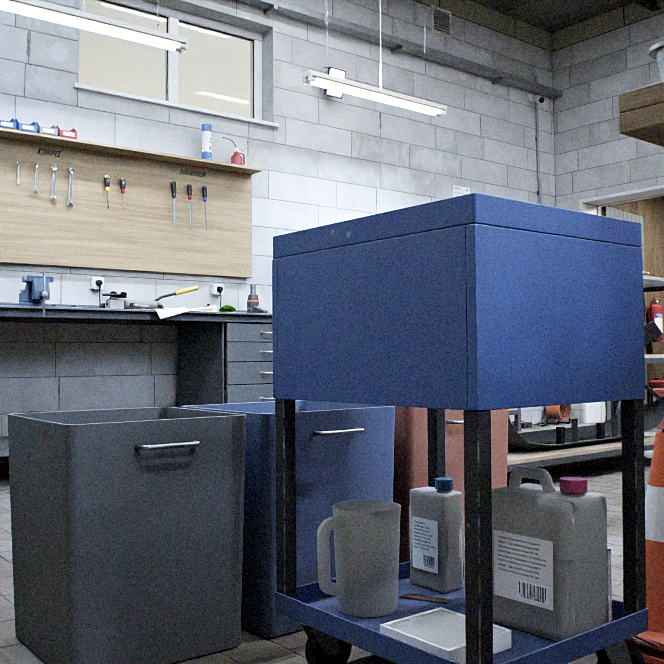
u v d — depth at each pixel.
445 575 1.656
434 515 1.677
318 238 1.467
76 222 4.697
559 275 1.291
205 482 1.674
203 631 1.666
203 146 5.163
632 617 1.391
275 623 1.778
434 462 1.808
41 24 4.637
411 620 1.410
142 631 1.582
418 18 6.555
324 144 5.906
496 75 6.962
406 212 1.285
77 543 1.505
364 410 1.943
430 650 1.282
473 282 1.171
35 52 4.611
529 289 1.242
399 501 2.063
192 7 5.318
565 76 7.530
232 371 4.608
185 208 5.143
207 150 5.160
